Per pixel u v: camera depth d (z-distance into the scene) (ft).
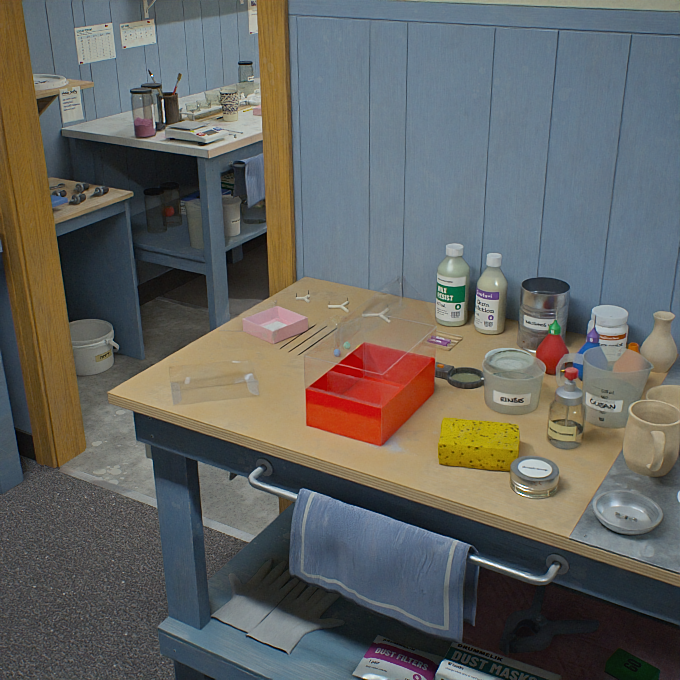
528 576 4.567
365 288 7.388
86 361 12.312
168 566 6.558
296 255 7.620
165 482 6.237
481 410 5.595
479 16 6.130
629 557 4.344
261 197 12.260
